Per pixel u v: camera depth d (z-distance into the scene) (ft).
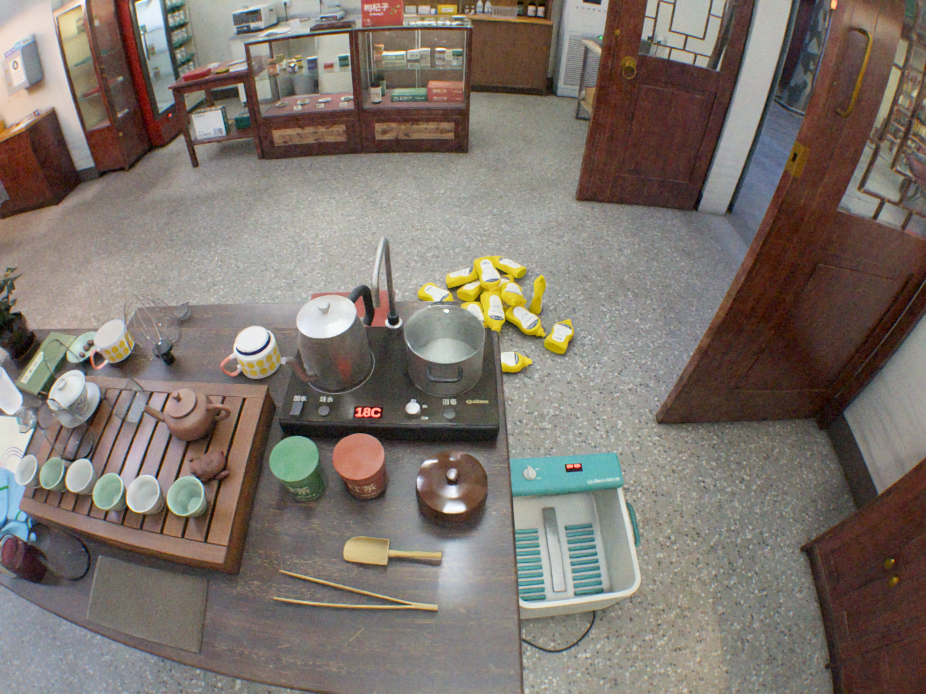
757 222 9.160
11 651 2.539
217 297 6.762
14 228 9.031
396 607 1.825
